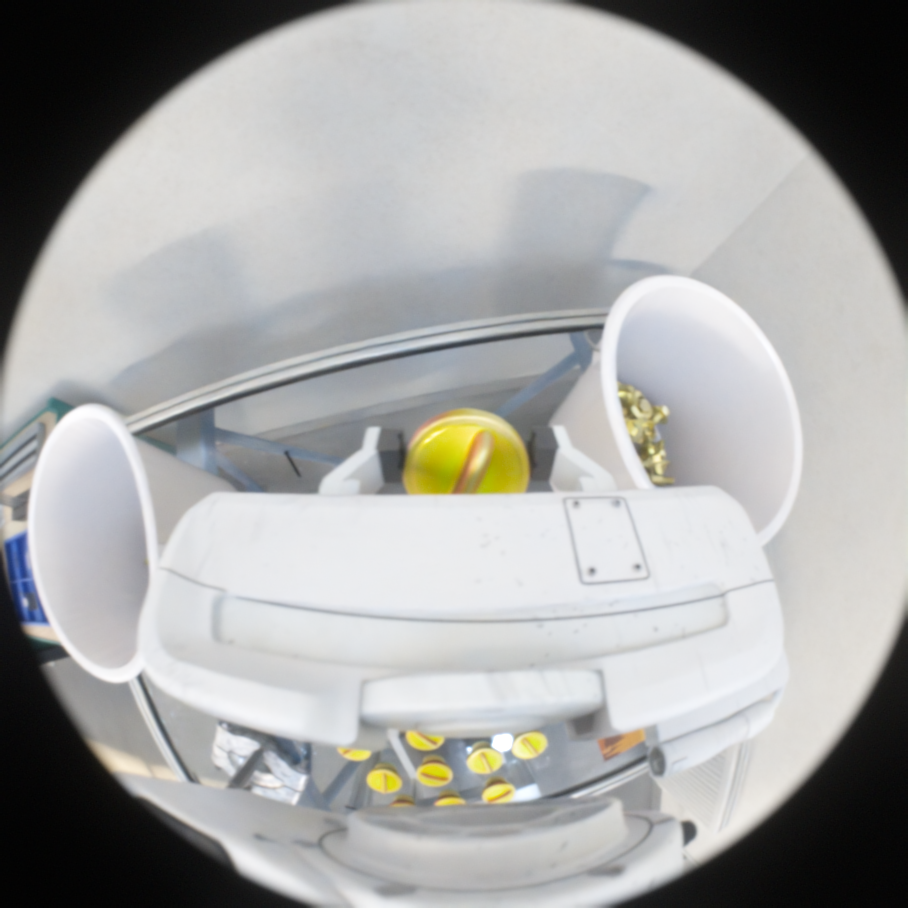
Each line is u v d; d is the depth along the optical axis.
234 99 0.159
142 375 0.550
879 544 0.295
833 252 0.284
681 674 0.063
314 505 0.103
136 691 0.360
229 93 0.149
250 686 0.053
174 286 0.384
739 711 0.063
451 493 0.147
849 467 0.375
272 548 0.091
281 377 0.486
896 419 0.248
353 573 0.087
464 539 0.096
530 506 0.104
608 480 0.123
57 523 0.223
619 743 0.443
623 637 0.076
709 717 0.063
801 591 0.503
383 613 0.082
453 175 0.373
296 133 0.241
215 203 0.286
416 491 0.151
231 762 0.354
